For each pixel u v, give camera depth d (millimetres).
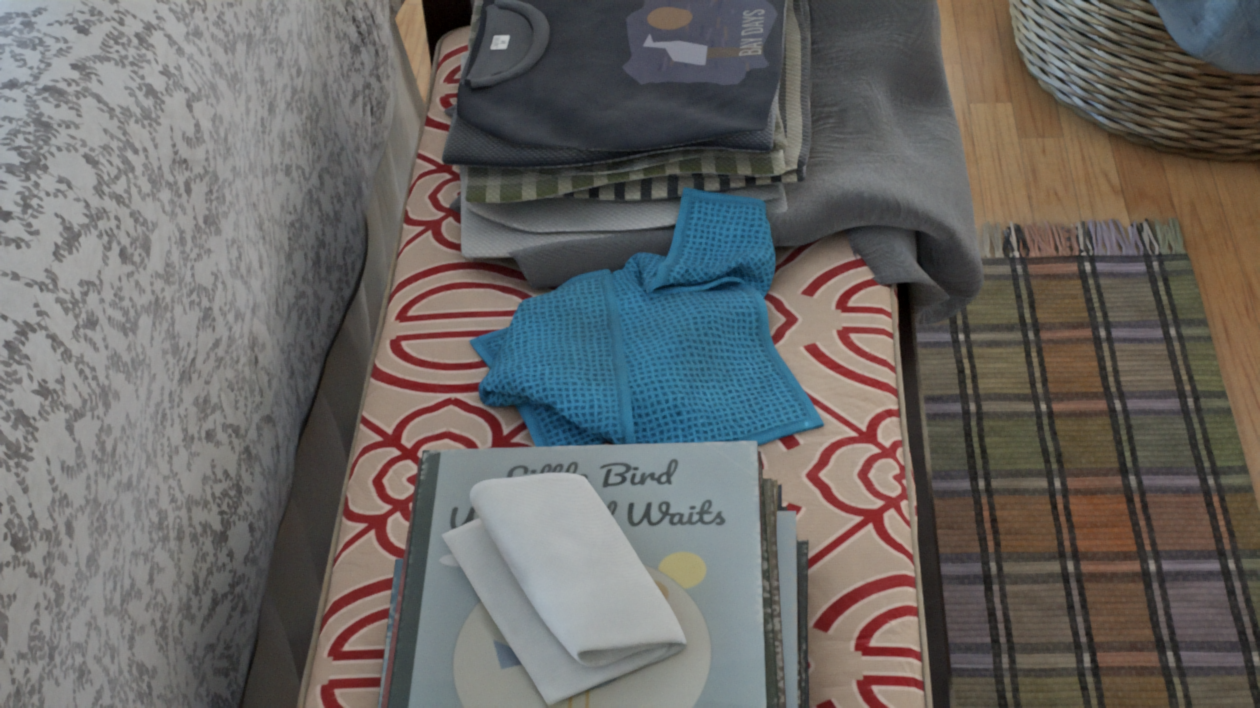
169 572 1345
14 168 1223
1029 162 2509
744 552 1204
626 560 1178
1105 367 2200
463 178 1687
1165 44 2385
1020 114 2589
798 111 1680
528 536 1170
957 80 2657
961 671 1890
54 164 1242
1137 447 2103
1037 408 2157
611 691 1133
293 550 1780
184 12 1444
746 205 1604
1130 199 2439
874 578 1352
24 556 1084
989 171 2500
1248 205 2416
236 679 1486
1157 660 1886
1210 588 1949
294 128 1708
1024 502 2052
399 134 2349
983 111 2599
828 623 1324
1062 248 2364
